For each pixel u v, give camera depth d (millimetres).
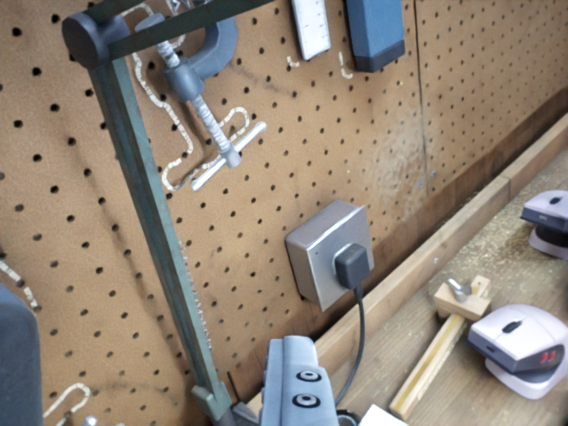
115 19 249
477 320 554
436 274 689
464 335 595
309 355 106
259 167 466
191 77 349
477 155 743
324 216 527
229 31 366
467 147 716
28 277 354
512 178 764
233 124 432
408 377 565
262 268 509
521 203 774
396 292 632
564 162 838
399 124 592
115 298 406
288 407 80
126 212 389
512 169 776
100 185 369
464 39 629
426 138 639
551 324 497
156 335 445
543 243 677
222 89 414
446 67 621
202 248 450
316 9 434
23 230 342
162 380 465
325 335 584
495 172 855
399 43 495
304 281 529
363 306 553
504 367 472
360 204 587
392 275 642
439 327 613
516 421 497
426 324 622
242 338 521
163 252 361
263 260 507
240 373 571
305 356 105
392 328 628
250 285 505
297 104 475
